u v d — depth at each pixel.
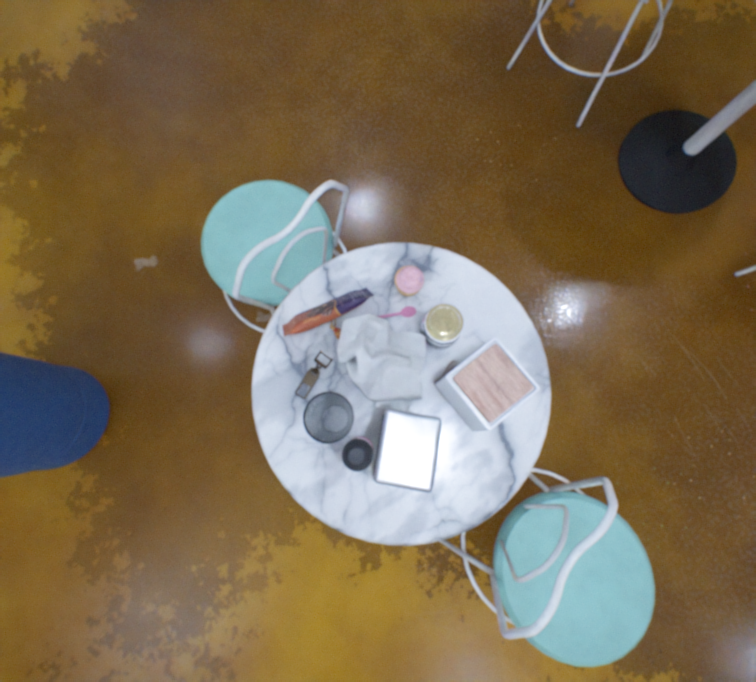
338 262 0.980
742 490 1.616
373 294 0.906
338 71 1.911
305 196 1.295
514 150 1.852
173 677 1.498
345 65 1.917
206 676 1.498
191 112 1.870
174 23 1.940
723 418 1.660
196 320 1.711
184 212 1.791
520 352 0.946
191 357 1.685
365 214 1.797
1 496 1.595
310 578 1.549
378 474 0.753
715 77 1.909
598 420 1.654
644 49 1.933
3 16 1.930
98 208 1.789
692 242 1.782
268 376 0.932
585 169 1.837
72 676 1.499
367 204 1.805
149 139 1.846
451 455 0.906
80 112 1.862
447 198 1.812
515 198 1.814
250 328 1.707
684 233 1.789
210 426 1.639
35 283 1.732
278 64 1.914
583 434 1.644
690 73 1.913
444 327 0.858
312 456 0.903
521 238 1.783
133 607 1.533
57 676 1.500
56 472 1.609
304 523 1.580
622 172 1.821
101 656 1.508
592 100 1.759
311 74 1.908
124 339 1.696
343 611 1.532
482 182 1.826
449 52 1.931
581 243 1.780
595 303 1.735
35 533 1.573
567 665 1.512
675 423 1.655
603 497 1.605
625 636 1.094
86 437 1.542
